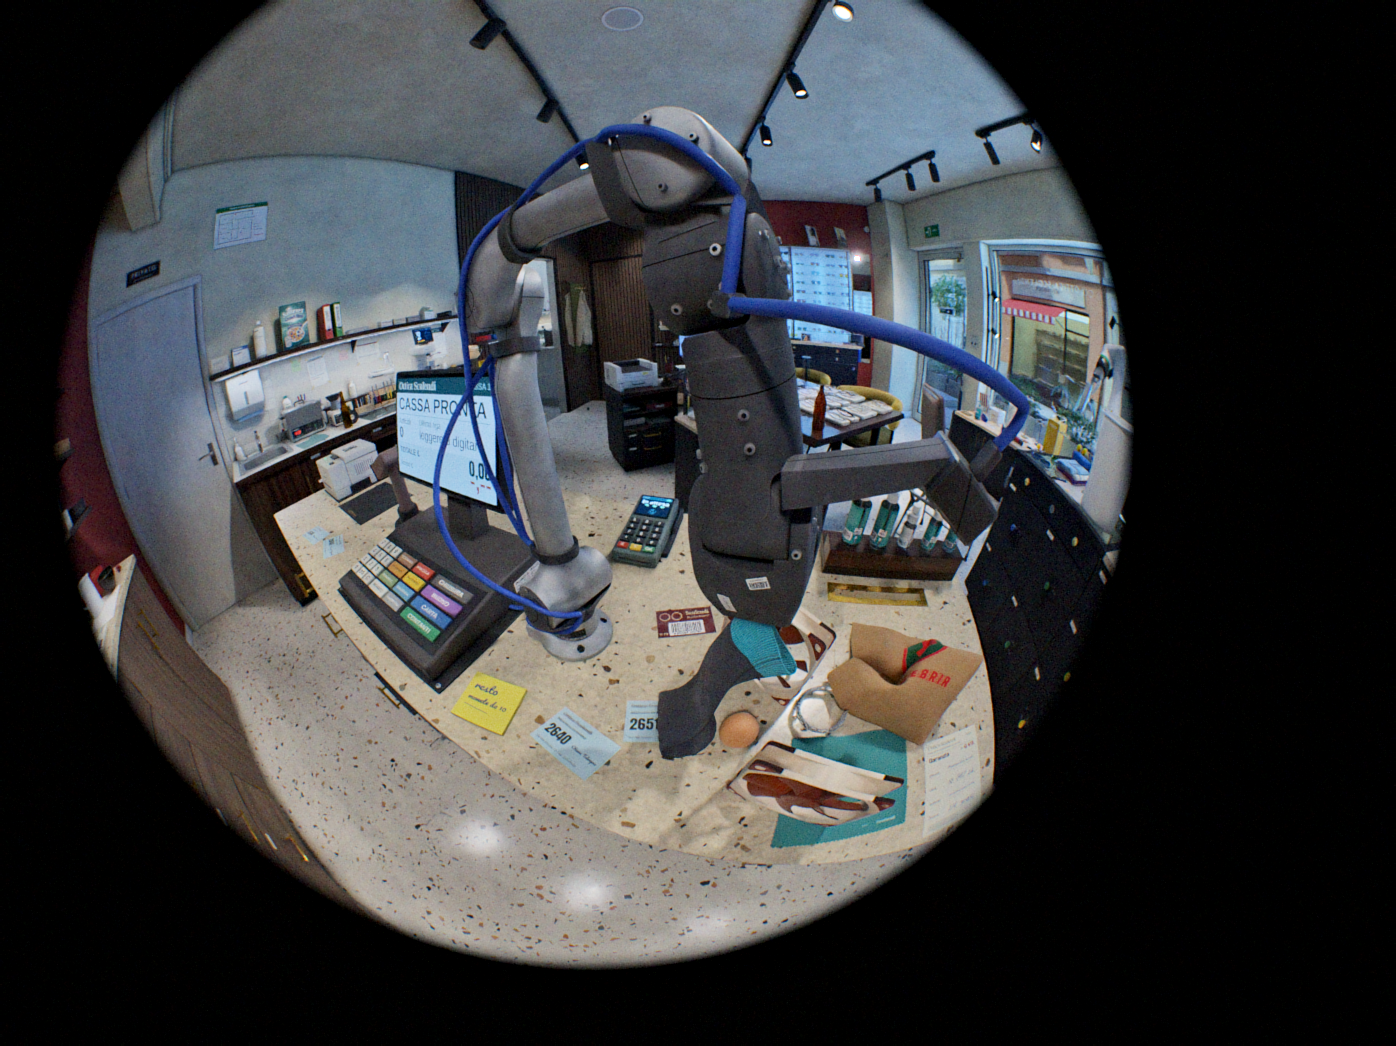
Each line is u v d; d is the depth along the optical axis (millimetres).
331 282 1828
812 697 270
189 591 853
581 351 4864
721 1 532
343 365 2042
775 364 155
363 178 1770
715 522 192
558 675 373
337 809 362
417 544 563
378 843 295
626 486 2710
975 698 118
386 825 390
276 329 1524
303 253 1563
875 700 196
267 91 438
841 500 132
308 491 1447
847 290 3605
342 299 1942
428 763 716
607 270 4454
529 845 449
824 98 1136
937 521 362
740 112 1650
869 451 131
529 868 355
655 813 178
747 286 140
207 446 1136
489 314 294
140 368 595
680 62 1142
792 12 450
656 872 331
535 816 567
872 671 238
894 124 1037
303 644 1118
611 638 428
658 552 555
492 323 307
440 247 2631
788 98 1292
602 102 1673
